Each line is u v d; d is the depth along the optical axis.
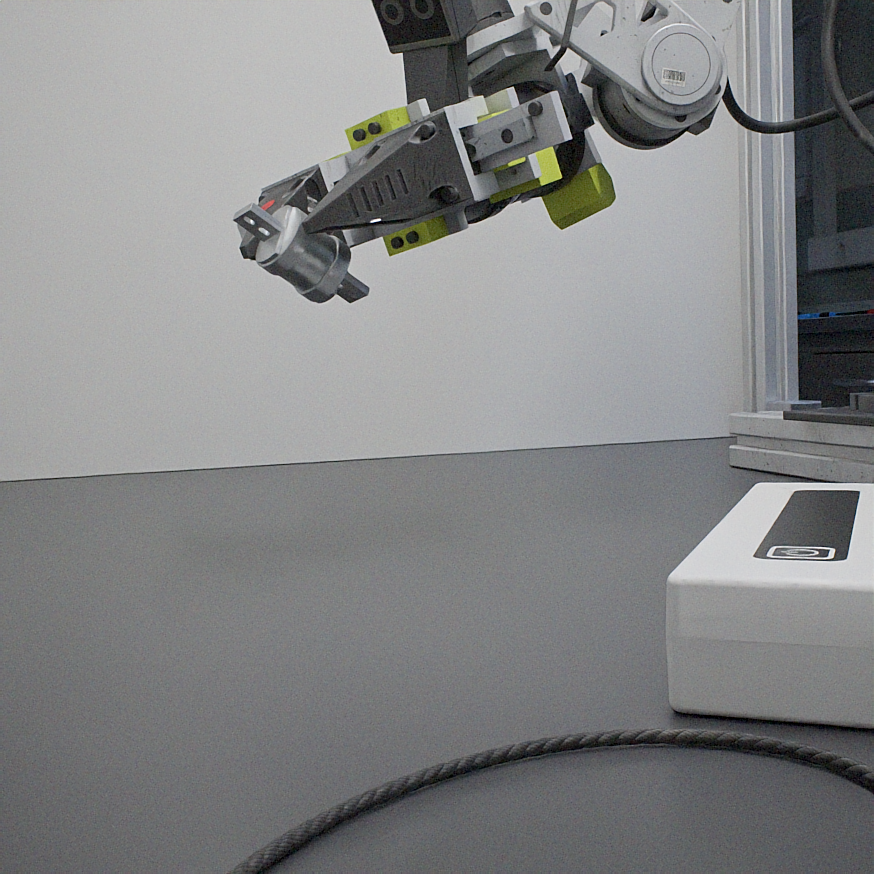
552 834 0.205
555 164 0.506
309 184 0.505
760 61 1.061
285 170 0.975
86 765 0.249
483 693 0.292
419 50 0.536
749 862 0.191
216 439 0.968
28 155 0.914
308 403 0.990
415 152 0.458
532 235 1.044
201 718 0.280
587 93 0.640
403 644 0.346
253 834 0.209
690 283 1.094
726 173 1.100
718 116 1.095
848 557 0.280
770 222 1.072
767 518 0.349
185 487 0.826
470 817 0.214
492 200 0.512
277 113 0.971
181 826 0.214
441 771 0.230
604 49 0.568
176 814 0.220
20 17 0.908
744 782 0.226
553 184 0.610
